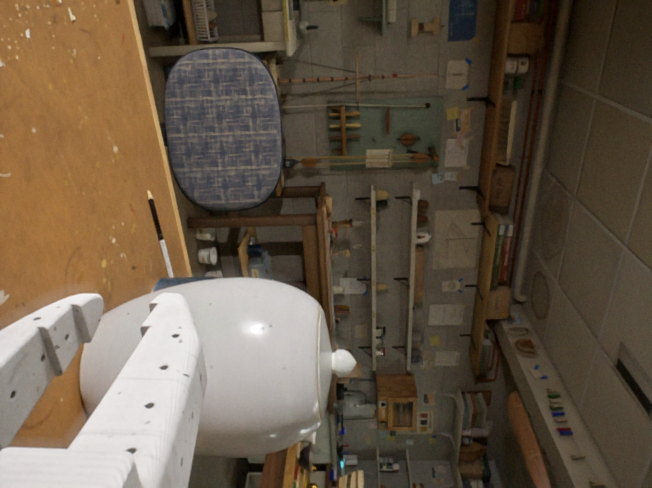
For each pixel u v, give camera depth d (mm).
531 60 3030
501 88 2868
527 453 2745
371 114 3195
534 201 3375
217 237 3709
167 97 1173
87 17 569
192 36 2597
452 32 2969
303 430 522
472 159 3350
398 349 4187
